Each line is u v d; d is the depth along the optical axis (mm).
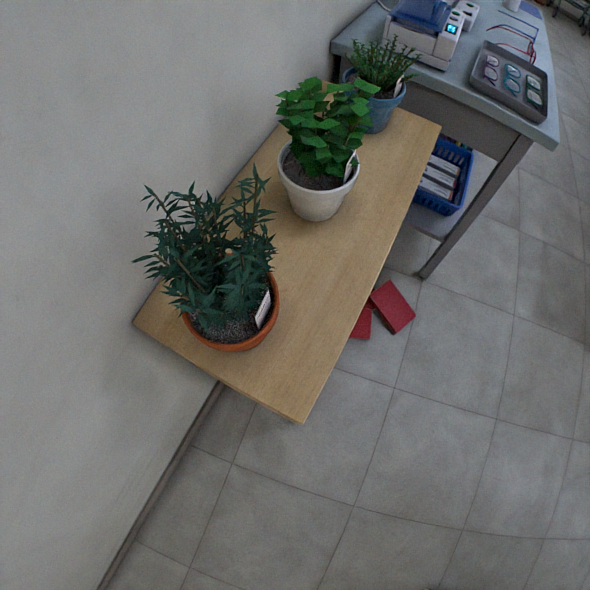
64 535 524
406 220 1131
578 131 1806
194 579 947
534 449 1096
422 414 1178
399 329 1273
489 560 934
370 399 1204
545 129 573
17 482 352
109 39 238
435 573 937
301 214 557
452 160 1211
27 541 396
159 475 1004
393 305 1290
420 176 609
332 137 400
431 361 1251
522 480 1052
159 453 911
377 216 574
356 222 570
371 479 1096
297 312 513
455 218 1137
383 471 1105
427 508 1044
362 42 662
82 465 521
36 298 309
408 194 592
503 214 1503
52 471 434
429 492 1067
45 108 222
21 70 180
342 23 669
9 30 148
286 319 509
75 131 265
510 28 769
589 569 816
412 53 621
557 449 1085
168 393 786
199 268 283
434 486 1074
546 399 1170
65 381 406
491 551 949
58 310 349
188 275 298
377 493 1075
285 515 1052
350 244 554
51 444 414
